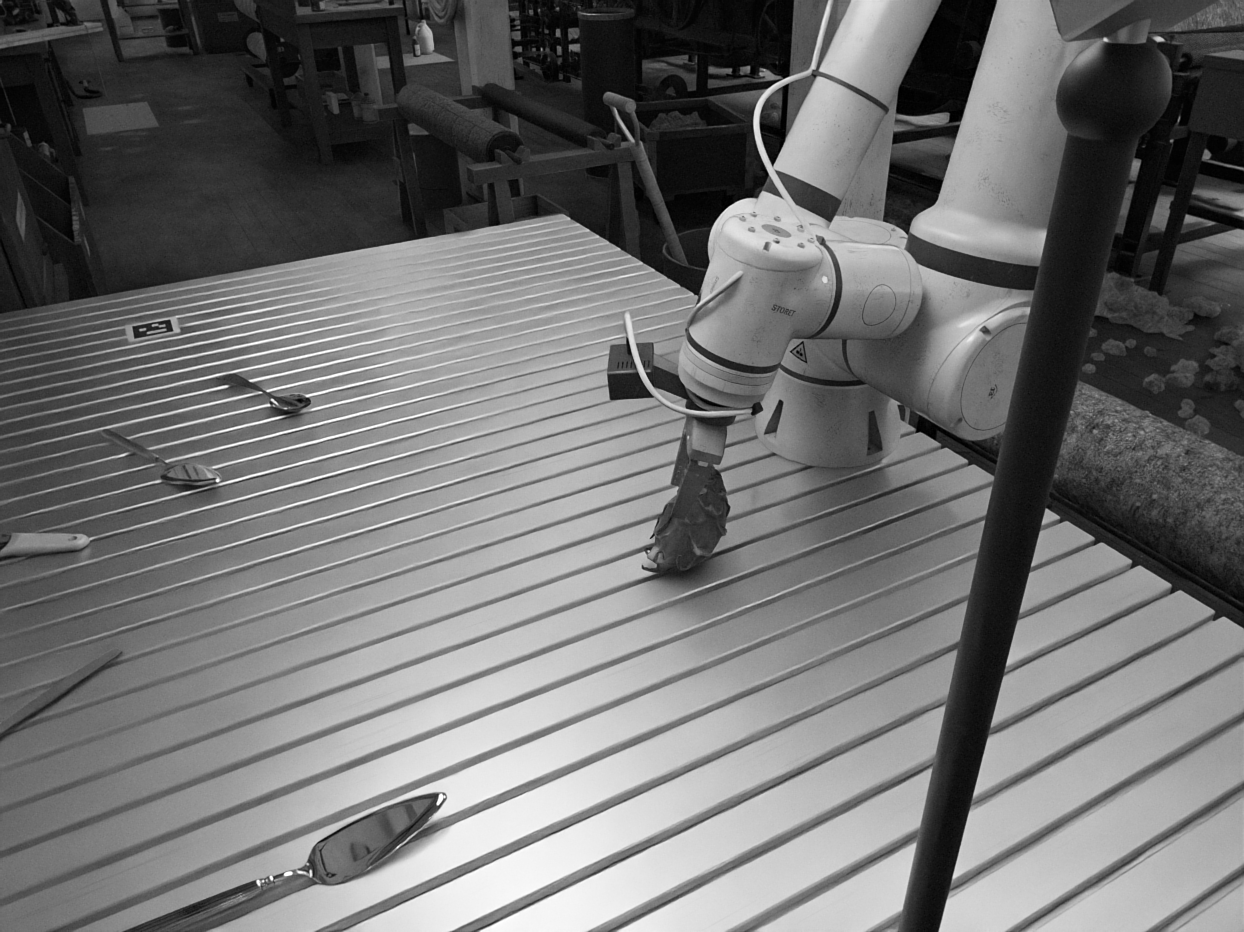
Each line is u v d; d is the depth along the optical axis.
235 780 0.834
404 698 0.914
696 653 0.958
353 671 0.947
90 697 0.924
